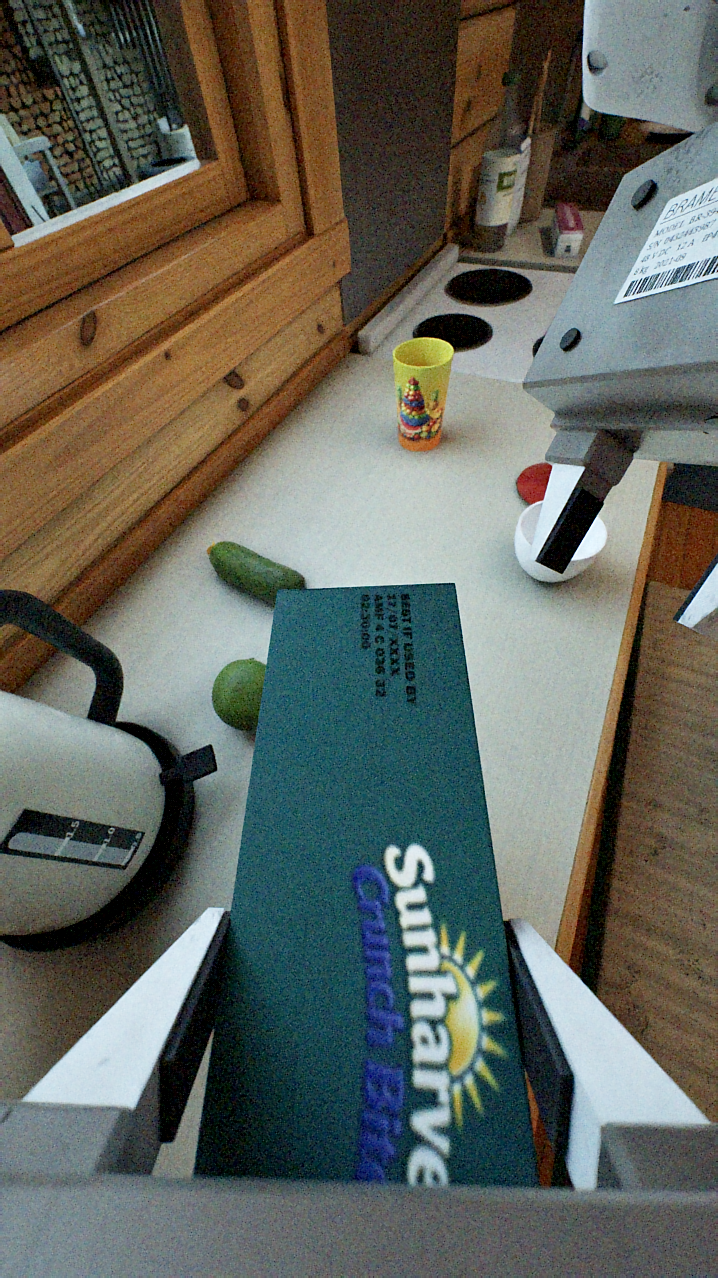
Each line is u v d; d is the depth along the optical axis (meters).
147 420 0.475
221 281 0.520
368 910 0.082
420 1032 0.072
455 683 0.107
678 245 0.104
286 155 0.540
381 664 0.110
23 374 0.373
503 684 0.423
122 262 0.458
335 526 0.560
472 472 0.599
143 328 0.454
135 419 0.462
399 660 0.111
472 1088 0.068
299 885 0.085
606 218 0.128
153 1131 0.057
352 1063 0.070
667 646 0.514
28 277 0.391
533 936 0.081
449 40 0.758
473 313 0.883
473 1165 0.064
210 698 0.437
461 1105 0.067
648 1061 0.059
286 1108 0.068
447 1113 0.067
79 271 0.425
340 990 0.076
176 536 0.571
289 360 0.684
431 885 0.083
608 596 0.470
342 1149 0.065
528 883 0.331
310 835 0.090
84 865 0.277
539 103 0.941
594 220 1.107
